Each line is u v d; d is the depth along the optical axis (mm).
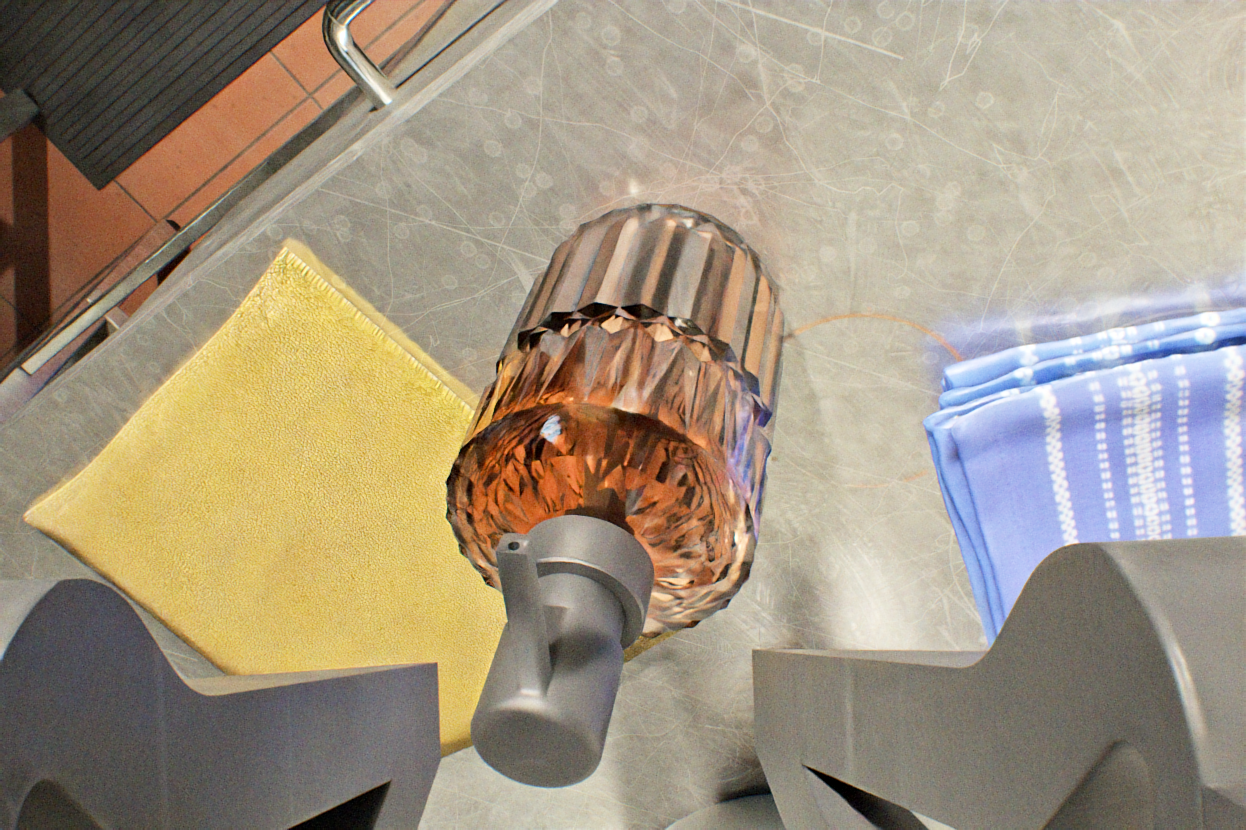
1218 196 319
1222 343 335
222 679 88
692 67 326
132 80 1341
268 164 990
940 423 355
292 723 80
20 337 1635
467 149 355
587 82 335
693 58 324
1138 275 338
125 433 454
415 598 482
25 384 1195
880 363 373
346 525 463
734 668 477
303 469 447
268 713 76
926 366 371
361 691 95
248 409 433
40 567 527
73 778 53
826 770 95
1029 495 372
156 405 441
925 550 418
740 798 524
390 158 363
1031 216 334
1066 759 56
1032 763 59
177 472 462
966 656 83
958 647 444
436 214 372
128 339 431
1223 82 301
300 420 432
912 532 414
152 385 443
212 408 437
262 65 1304
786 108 328
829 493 410
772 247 355
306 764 82
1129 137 314
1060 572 56
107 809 55
